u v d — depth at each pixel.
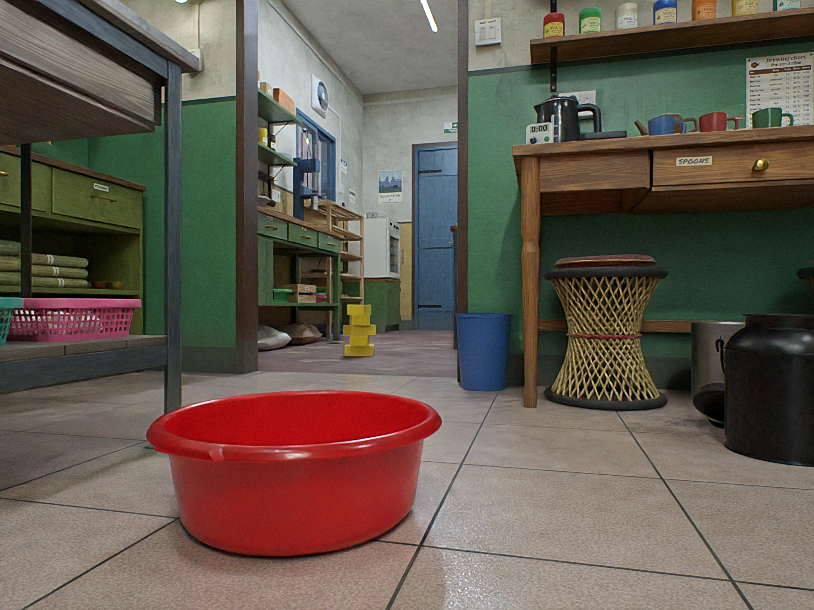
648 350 1.853
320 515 0.597
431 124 5.913
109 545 0.646
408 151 5.977
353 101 5.812
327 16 4.448
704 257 1.810
